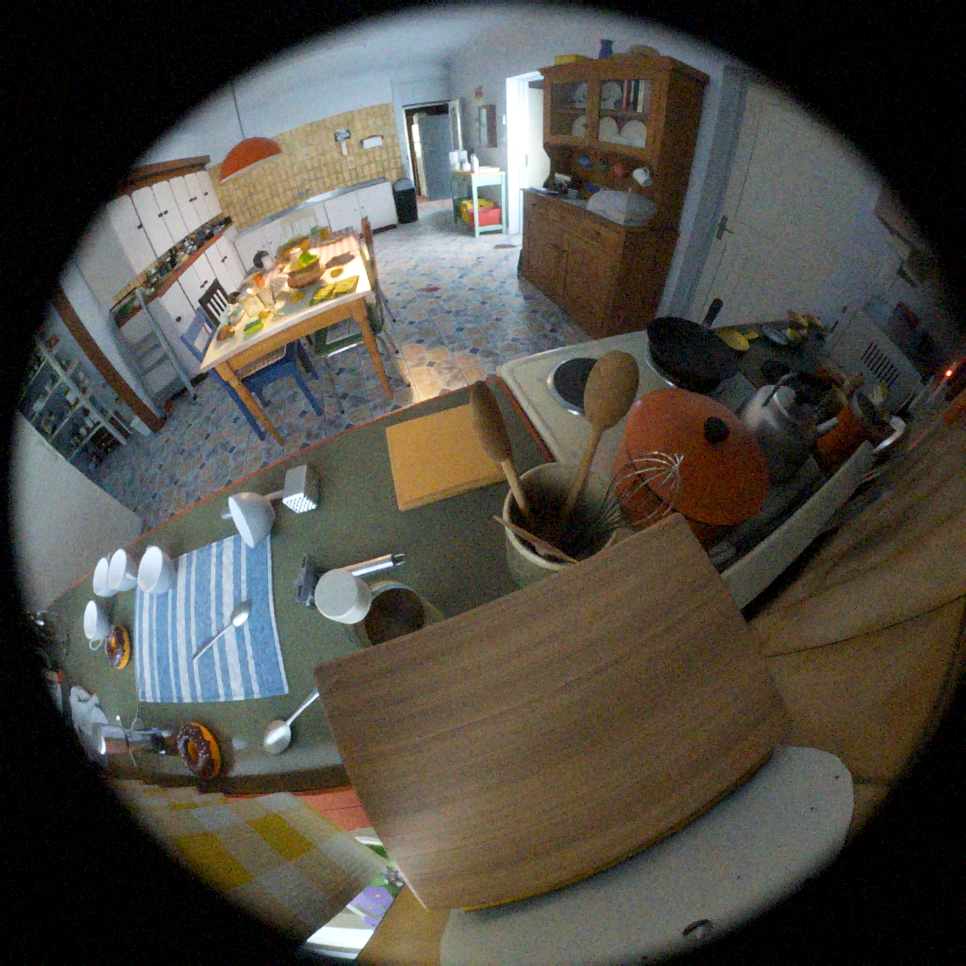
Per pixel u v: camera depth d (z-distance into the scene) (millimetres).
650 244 1470
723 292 1566
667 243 1486
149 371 1646
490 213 3093
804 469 555
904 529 141
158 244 1287
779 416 462
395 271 2867
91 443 1788
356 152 2783
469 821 71
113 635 331
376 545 495
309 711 365
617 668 96
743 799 65
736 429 422
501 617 106
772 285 1221
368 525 511
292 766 316
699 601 105
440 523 512
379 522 514
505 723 88
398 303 2488
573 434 597
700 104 673
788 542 322
